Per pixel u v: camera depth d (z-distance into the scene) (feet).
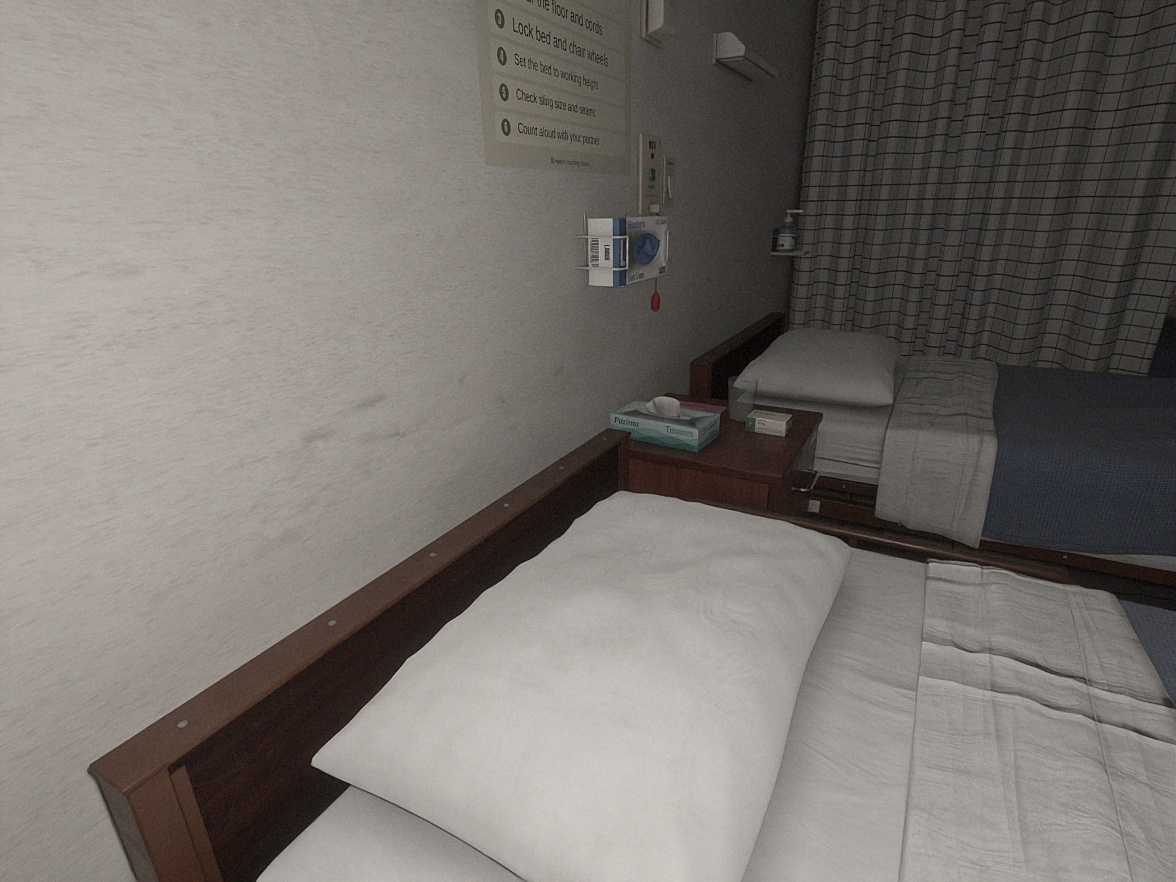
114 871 2.088
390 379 2.817
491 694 1.921
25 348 1.666
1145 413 5.236
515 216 3.429
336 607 2.326
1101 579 7.195
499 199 3.287
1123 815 1.897
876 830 1.920
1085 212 7.876
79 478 1.821
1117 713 2.295
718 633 2.134
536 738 1.793
